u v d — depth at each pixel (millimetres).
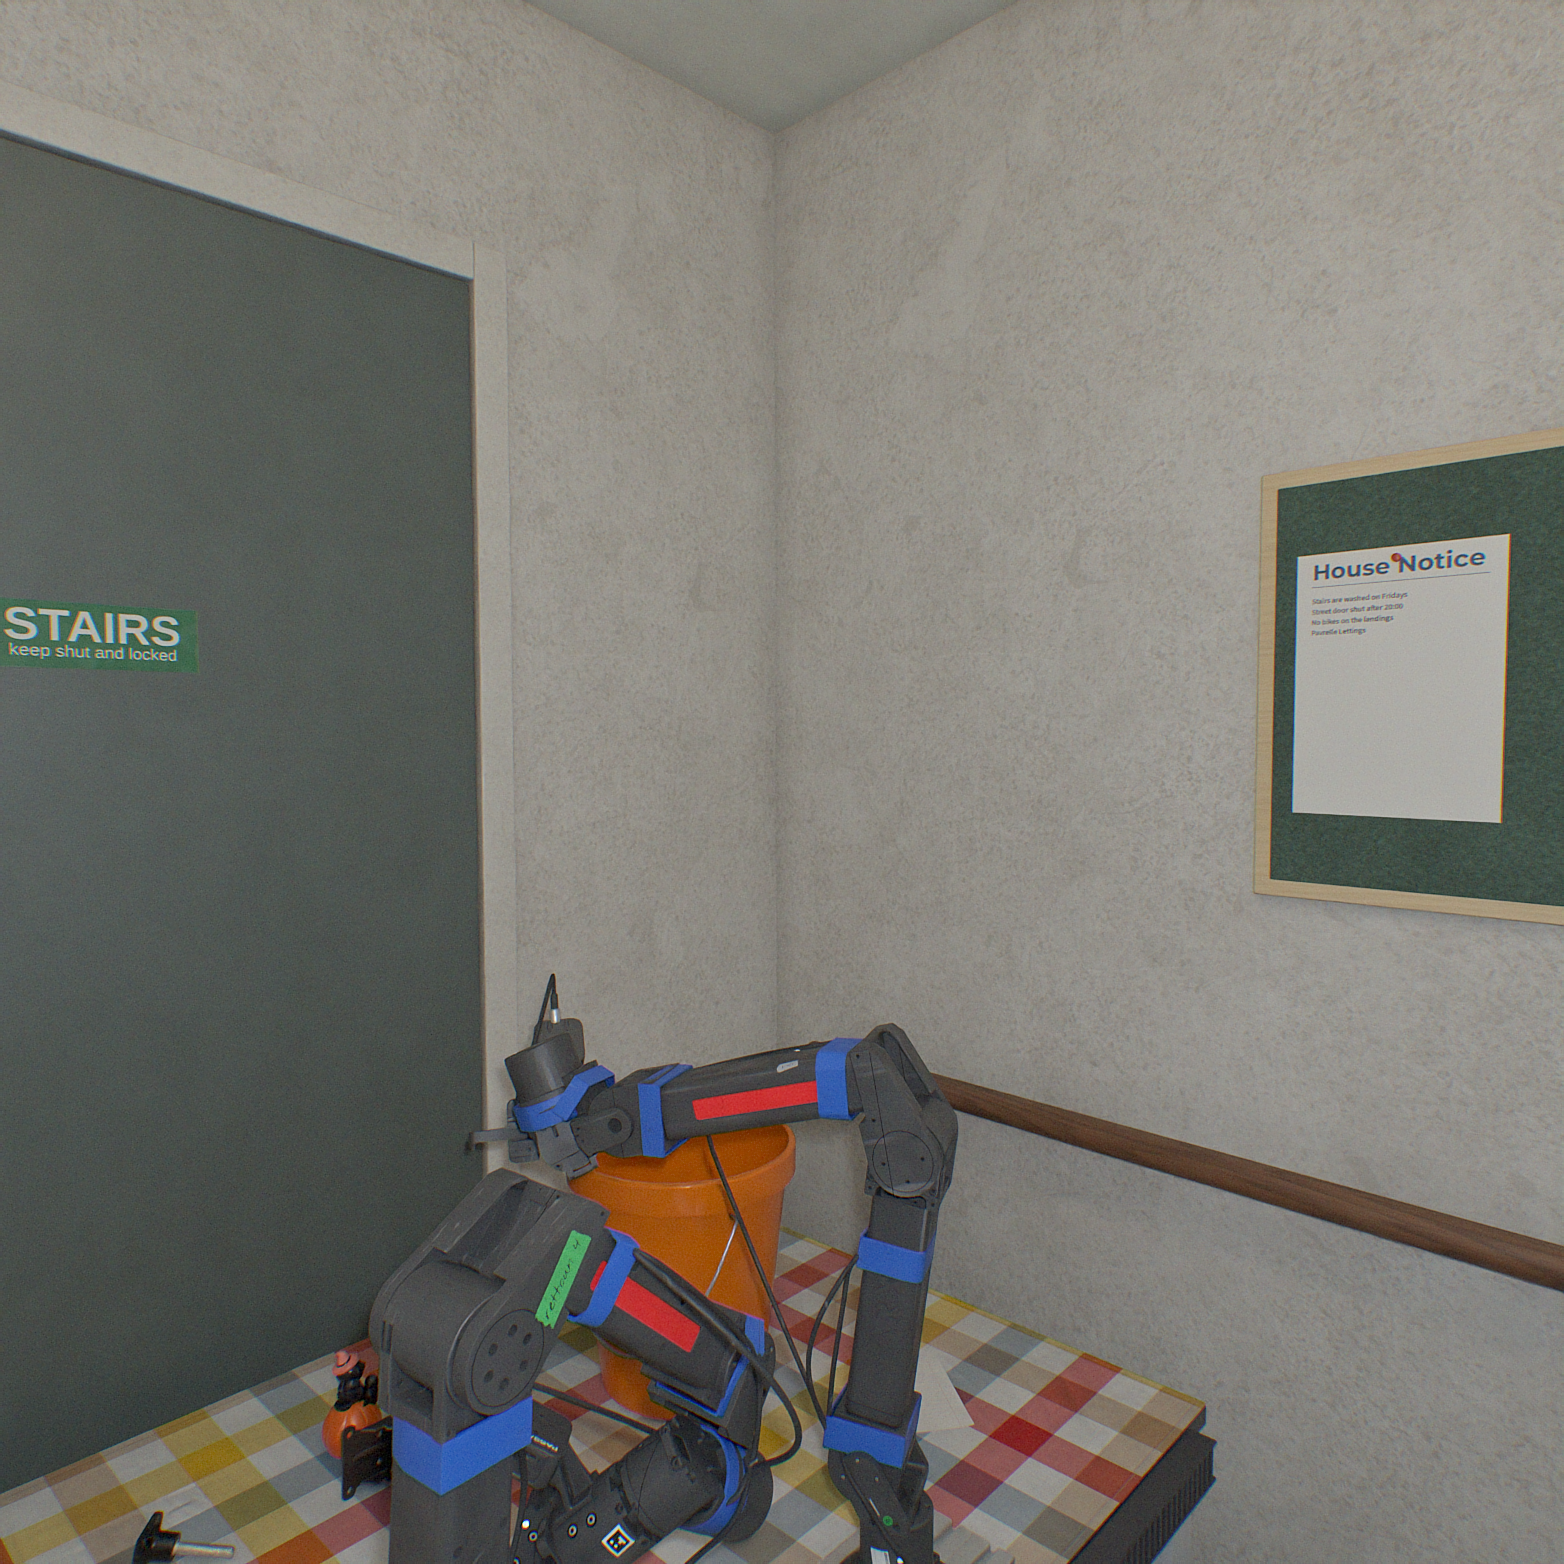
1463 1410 1200
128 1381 1221
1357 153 1228
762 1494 786
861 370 1750
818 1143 1882
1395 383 1209
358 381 1365
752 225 1839
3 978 1127
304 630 1329
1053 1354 1308
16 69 1118
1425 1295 1222
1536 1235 1146
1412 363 1197
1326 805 1260
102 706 1181
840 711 1809
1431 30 1172
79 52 1156
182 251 1221
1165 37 1379
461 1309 580
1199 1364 1412
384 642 1400
